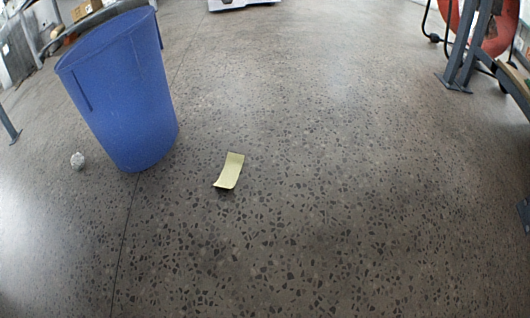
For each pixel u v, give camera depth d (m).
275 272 0.323
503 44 0.547
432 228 0.329
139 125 0.386
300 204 0.390
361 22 0.979
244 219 0.380
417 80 0.634
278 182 0.421
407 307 0.259
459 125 0.493
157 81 0.389
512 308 0.162
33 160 0.533
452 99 0.574
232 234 0.365
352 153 0.451
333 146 0.465
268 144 0.479
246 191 0.413
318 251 0.337
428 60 0.750
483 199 0.338
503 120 0.513
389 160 0.433
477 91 0.628
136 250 0.350
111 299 0.293
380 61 0.704
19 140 0.650
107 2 1.431
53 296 0.274
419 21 1.175
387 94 0.577
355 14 1.069
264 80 0.631
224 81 0.644
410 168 0.416
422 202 0.364
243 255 0.342
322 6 1.143
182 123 0.542
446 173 0.397
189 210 0.396
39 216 0.390
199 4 1.345
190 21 1.088
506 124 0.498
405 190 0.385
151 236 0.366
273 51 0.748
